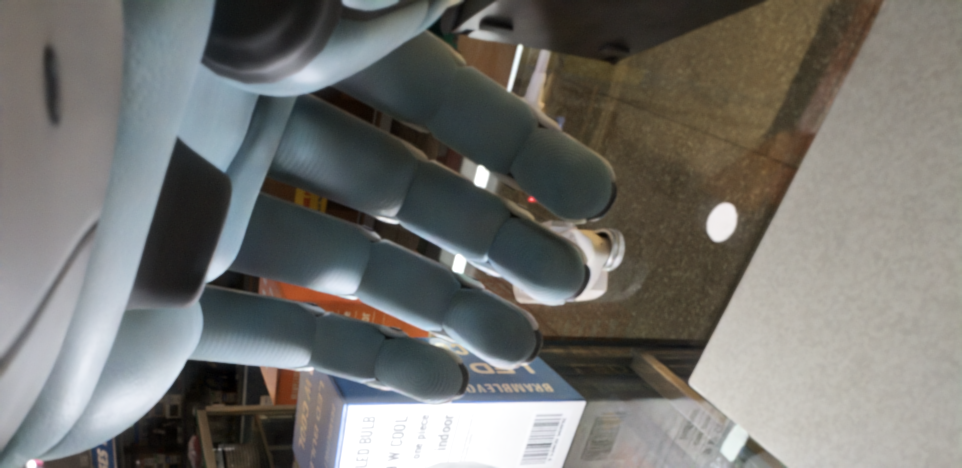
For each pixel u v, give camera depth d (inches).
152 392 3.45
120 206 2.08
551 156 5.20
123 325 3.05
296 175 5.22
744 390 8.45
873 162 6.80
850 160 7.02
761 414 8.23
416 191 5.85
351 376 5.89
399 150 5.69
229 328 5.16
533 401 12.14
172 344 3.55
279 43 2.41
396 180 5.71
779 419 8.00
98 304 2.25
